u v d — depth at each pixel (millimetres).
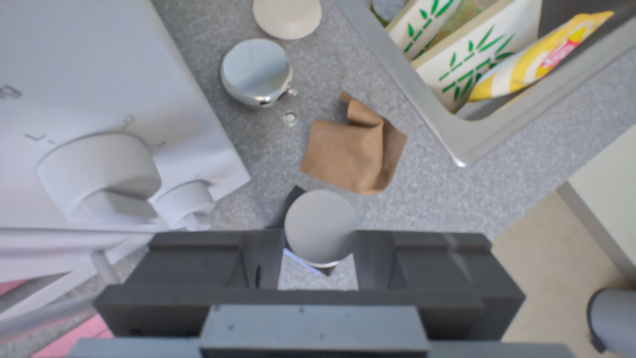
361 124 293
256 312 51
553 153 367
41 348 266
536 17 364
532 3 346
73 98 86
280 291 55
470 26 361
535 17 364
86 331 270
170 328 57
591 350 1237
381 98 357
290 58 333
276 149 329
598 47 408
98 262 213
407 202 333
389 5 473
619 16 463
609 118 388
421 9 399
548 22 557
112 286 57
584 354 1230
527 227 1323
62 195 99
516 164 358
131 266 288
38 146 94
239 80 315
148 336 59
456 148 350
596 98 392
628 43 413
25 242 143
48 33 67
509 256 1285
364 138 277
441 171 345
